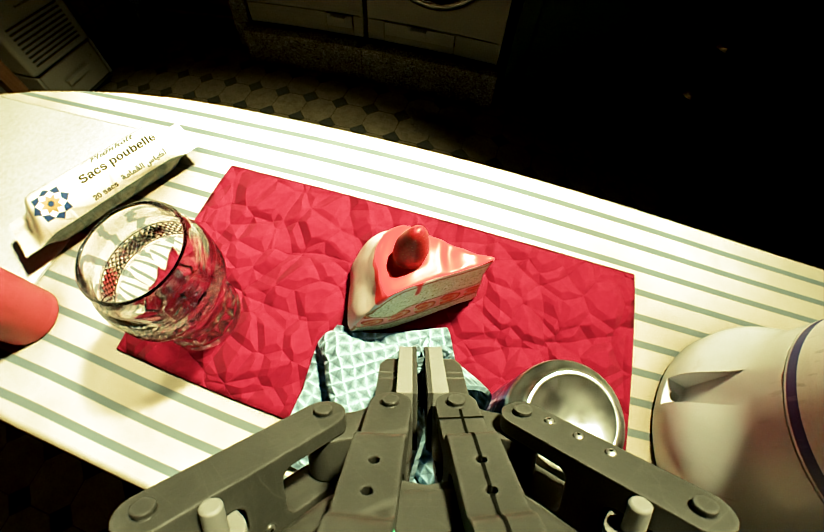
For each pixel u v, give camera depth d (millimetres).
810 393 177
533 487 98
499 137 1659
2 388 263
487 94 1675
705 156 1692
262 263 331
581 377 178
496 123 1702
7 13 1238
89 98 431
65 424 255
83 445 249
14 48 1292
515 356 304
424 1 1398
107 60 1841
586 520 81
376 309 266
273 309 312
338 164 392
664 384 289
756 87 1277
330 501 72
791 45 1125
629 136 1734
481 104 1732
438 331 297
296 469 252
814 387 176
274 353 294
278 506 84
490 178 394
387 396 108
